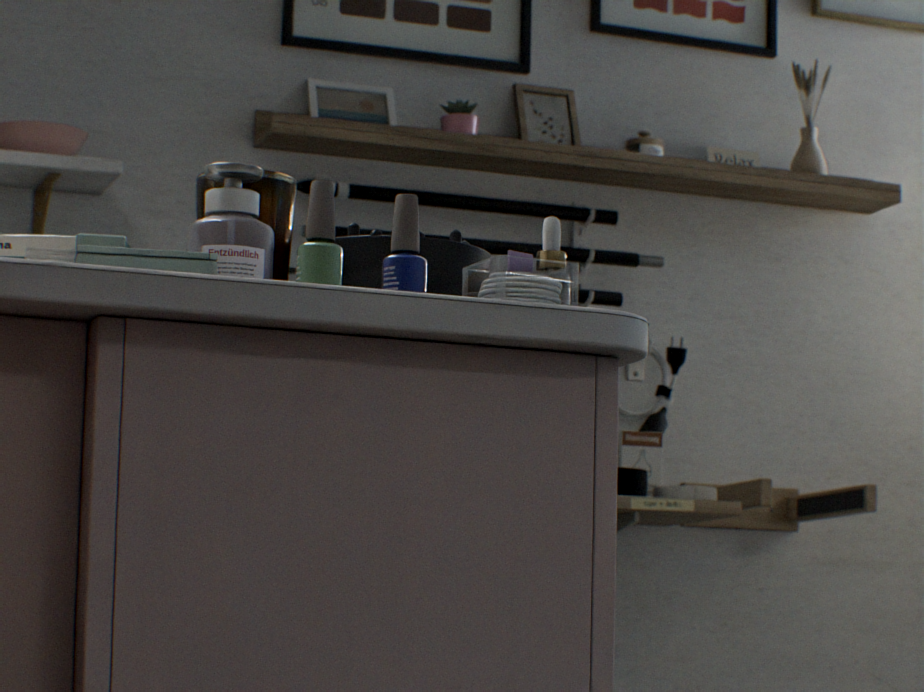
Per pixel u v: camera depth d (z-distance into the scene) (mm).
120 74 3734
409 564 1502
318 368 1499
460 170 3917
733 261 4074
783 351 4085
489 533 1524
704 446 4007
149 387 1459
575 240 3958
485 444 1532
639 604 3926
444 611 1506
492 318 1513
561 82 4004
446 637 1505
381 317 1486
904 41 4260
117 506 1442
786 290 4103
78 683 1432
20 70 3678
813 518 3932
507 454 1536
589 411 1560
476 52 3947
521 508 1534
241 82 3804
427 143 3779
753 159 4040
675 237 4040
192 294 1445
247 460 1474
